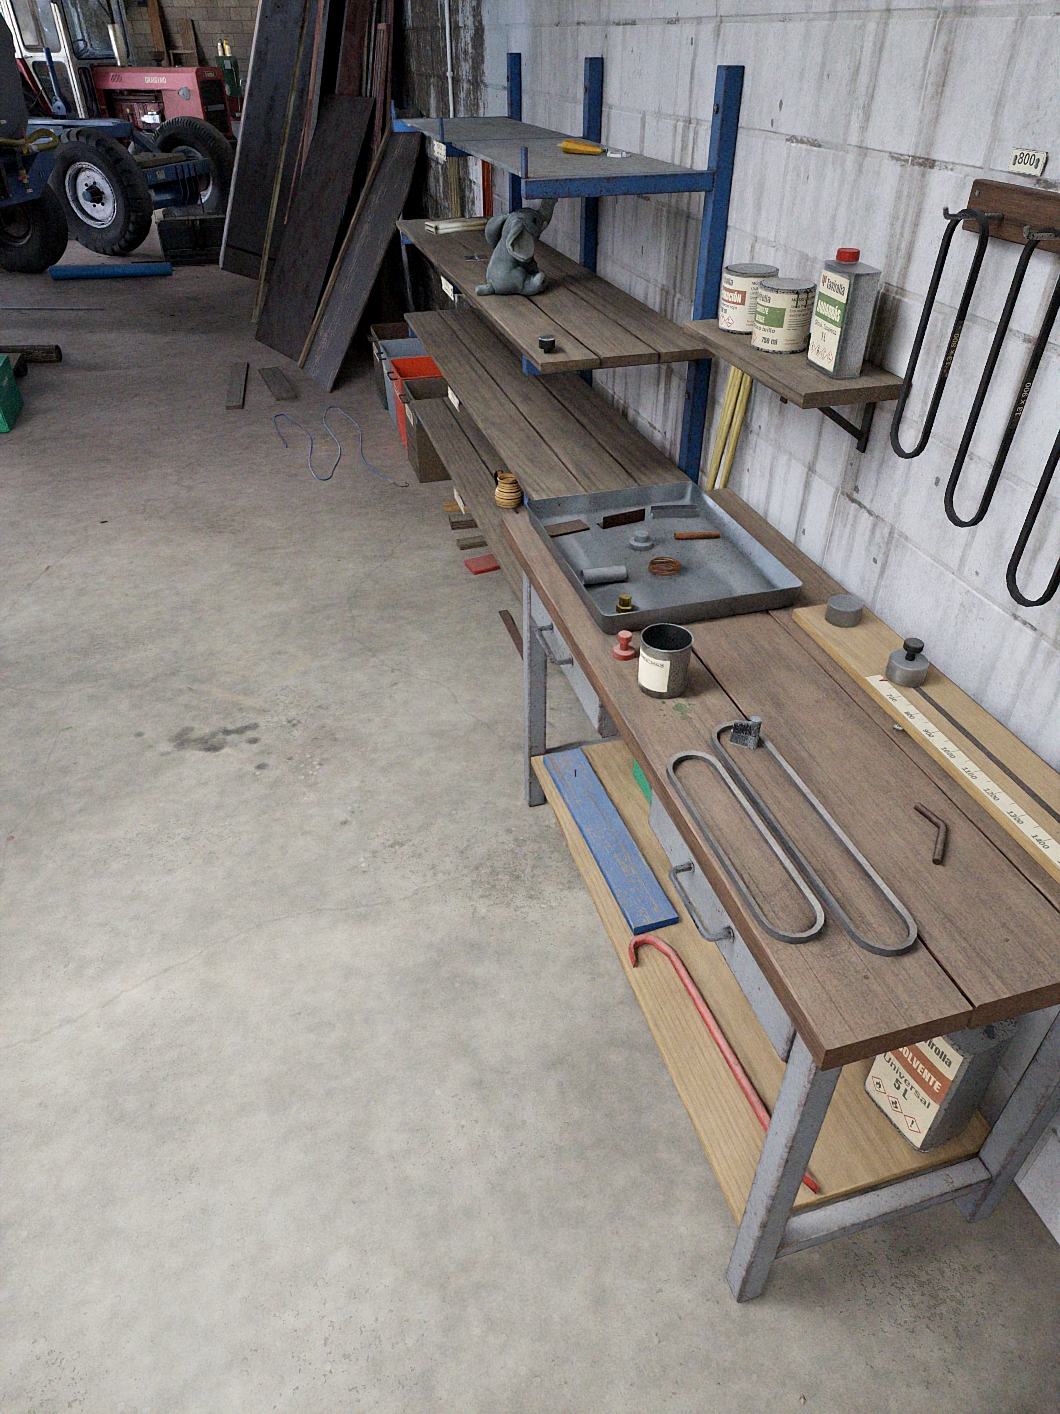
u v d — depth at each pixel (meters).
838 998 1.069
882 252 1.655
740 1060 1.739
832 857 1.252
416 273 6.264
